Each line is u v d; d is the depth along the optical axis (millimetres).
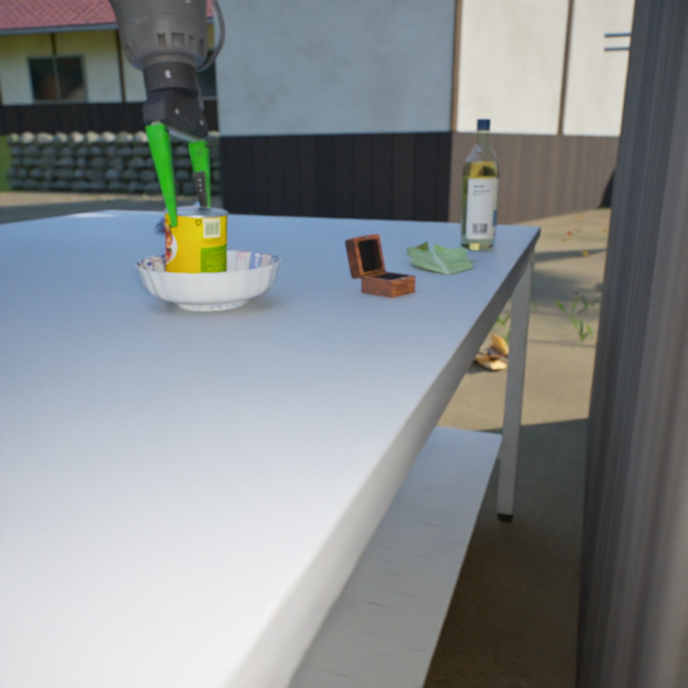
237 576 304
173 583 299
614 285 1359
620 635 551
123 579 302
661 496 401
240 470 403
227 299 767
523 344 1662
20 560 316
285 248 1279
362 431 458
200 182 847
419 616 1101
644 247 713
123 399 517
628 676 470
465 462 1636
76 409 497
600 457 1201
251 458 418
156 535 336
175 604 285
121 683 243
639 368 627
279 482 389
